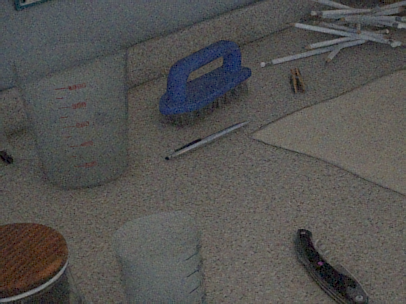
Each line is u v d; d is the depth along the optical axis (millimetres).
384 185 808
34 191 873
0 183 898
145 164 907
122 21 1100
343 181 829
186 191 841
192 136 963
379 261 695
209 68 1171
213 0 1201
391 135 907
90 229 789
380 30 1227
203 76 1047
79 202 841
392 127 926
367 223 752
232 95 1057
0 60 993
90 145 840
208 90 1001
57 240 556
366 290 659
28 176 908
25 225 579
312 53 1176
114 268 723
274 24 1284
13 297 518
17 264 533
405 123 932
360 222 754
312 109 990
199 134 967
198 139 930
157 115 1031
